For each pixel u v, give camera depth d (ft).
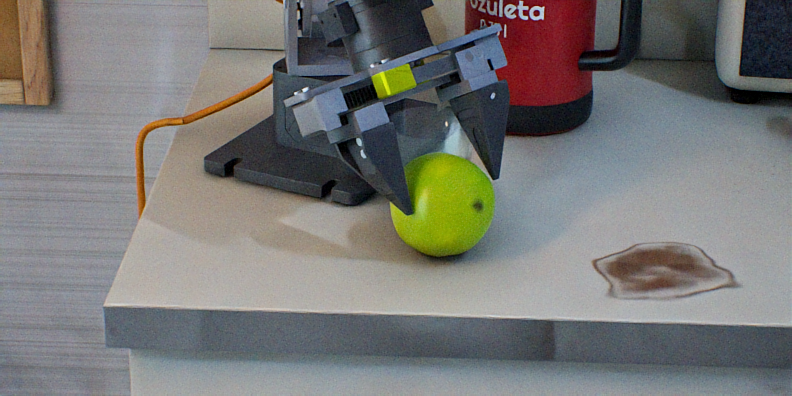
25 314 5.677
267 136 4.513
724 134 4.653
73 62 5.332
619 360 3.780
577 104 4.631
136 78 5.343
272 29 5.159
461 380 3.900
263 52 5.171
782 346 3.749
